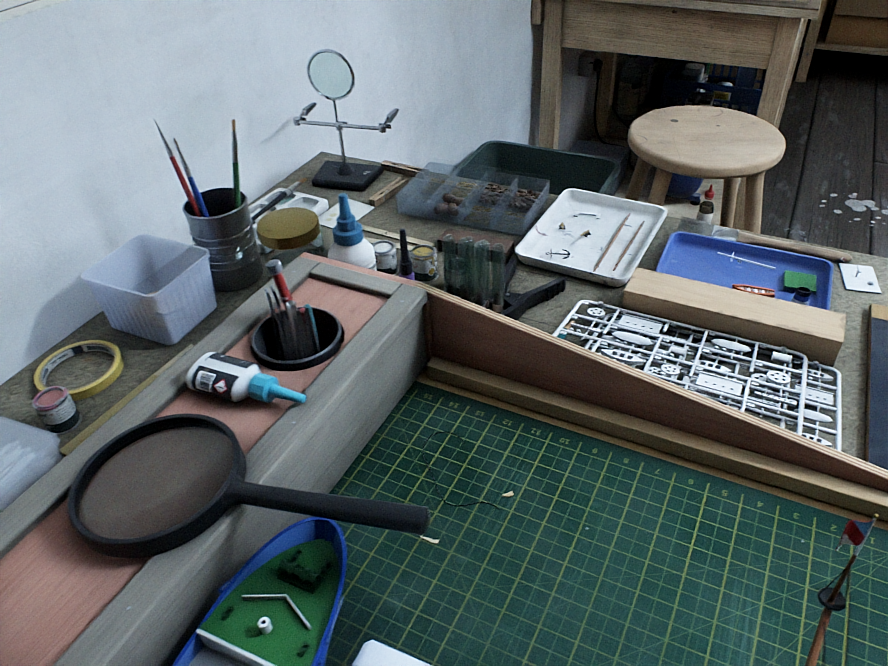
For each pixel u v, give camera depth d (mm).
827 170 2598
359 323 576
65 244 729
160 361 696
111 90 732
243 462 448
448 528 516
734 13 1574
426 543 507
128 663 379
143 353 707
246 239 761
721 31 1608
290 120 1011
